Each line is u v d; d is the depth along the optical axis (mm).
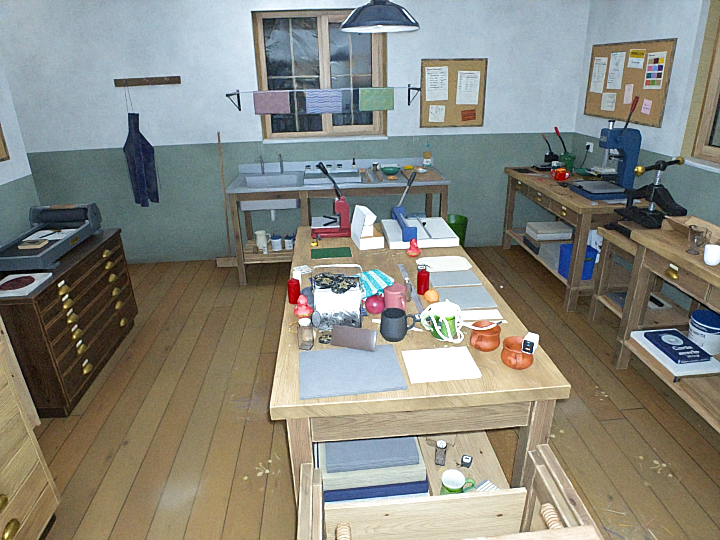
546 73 4346
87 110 4171
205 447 2372
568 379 2821
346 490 1710
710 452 2225
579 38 4242
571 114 4514
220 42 4043
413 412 1431
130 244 4695
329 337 1653
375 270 1870
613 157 3481
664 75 3249
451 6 4066
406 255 2393
